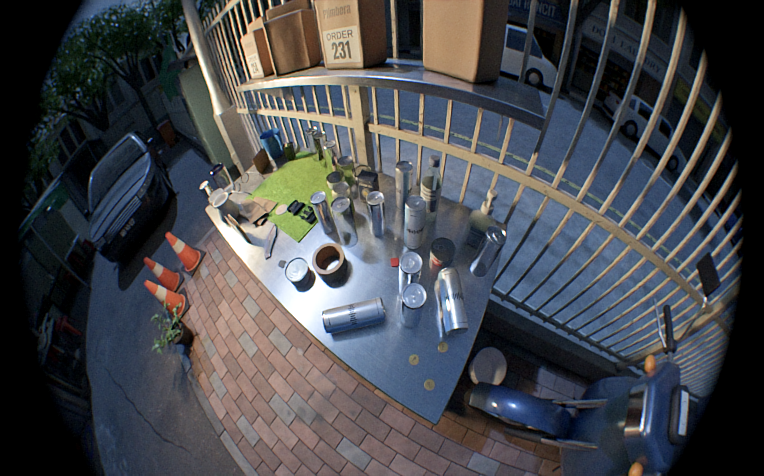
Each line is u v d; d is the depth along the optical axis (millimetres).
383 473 776
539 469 604
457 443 853
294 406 1027
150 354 1088
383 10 393
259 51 584
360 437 918
